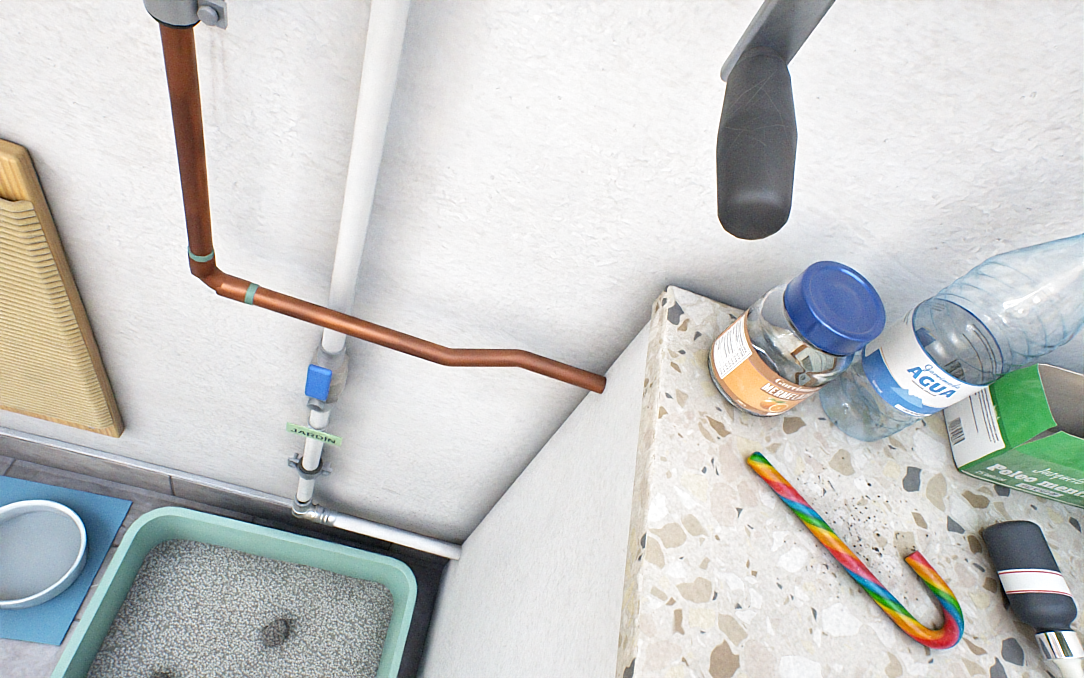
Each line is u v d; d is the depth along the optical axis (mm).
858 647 459
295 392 844
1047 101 417
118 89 519
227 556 1108
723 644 432
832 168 471
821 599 467
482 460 911
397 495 1053
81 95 530
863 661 456
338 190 560
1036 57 399
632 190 511
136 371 864
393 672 1036
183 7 383
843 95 429
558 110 467
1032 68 403
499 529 901
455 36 438
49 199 631
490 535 942
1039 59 399
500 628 746
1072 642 479
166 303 733
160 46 483
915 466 546
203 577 1088
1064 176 453
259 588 1101
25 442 1069
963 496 546
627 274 583
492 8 420
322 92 488
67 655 938
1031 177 456
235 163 556
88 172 594
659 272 575
